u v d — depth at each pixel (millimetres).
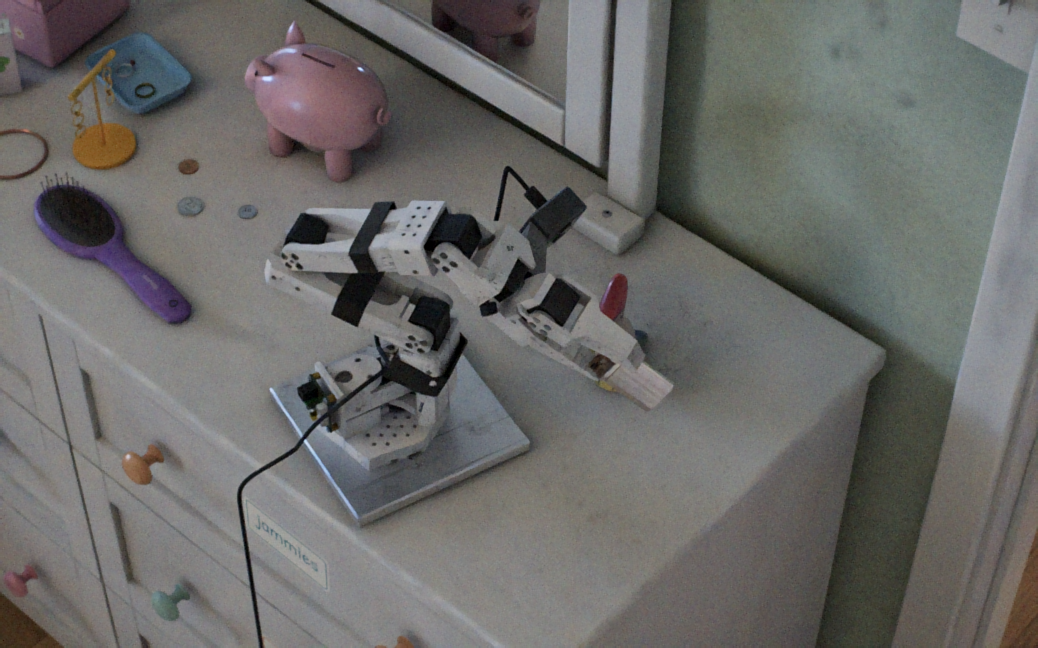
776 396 1833
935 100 1689
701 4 1812
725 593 1899
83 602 2351
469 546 1723
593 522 1741
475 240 1617
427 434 1764
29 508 2268
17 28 2089
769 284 1921
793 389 1838
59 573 2351
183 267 1927
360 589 1814
